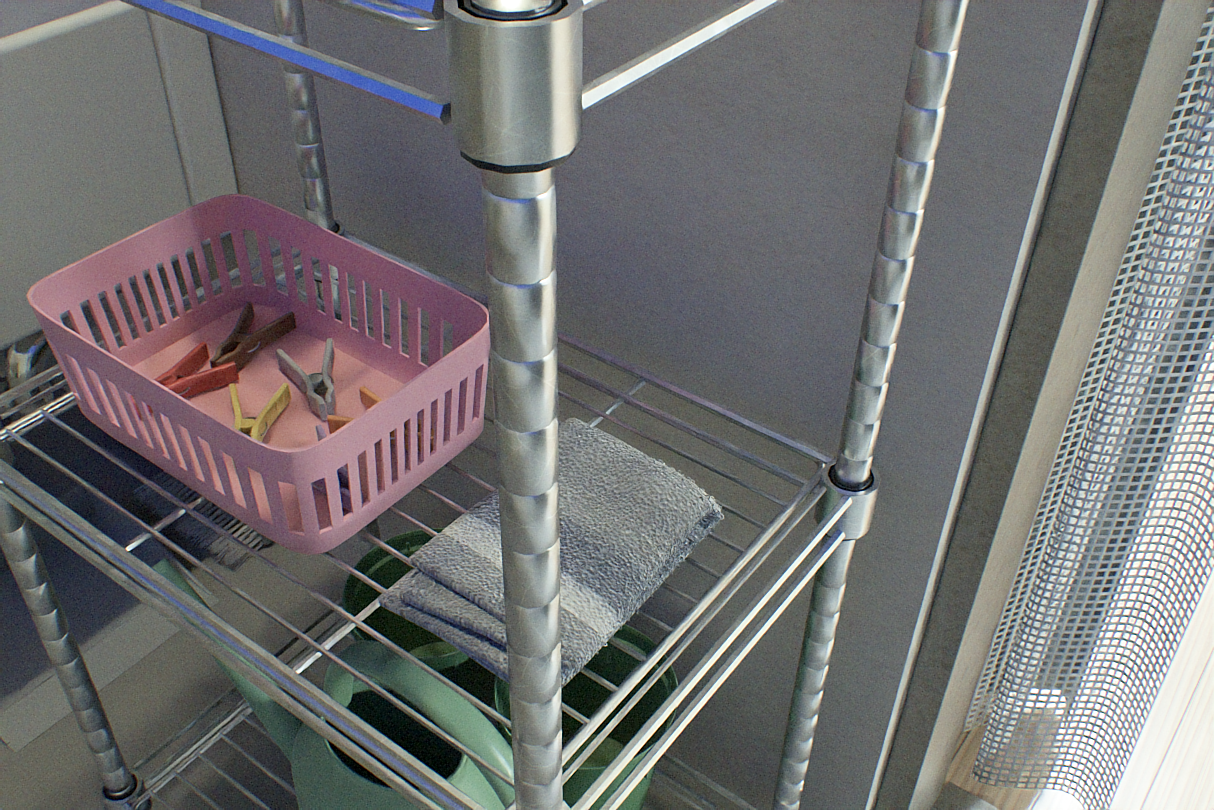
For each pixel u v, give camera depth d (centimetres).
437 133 80.3
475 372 62.6
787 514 63.7
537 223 29.8
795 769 81.2
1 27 99.9
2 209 82.2
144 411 60.7
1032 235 59.5
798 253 66.9
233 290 74.8
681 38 32.2
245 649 55.7
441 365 59.5
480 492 99.9
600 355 73.8
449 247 85.7
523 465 34.7
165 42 87.4
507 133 27.4
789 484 76.8
